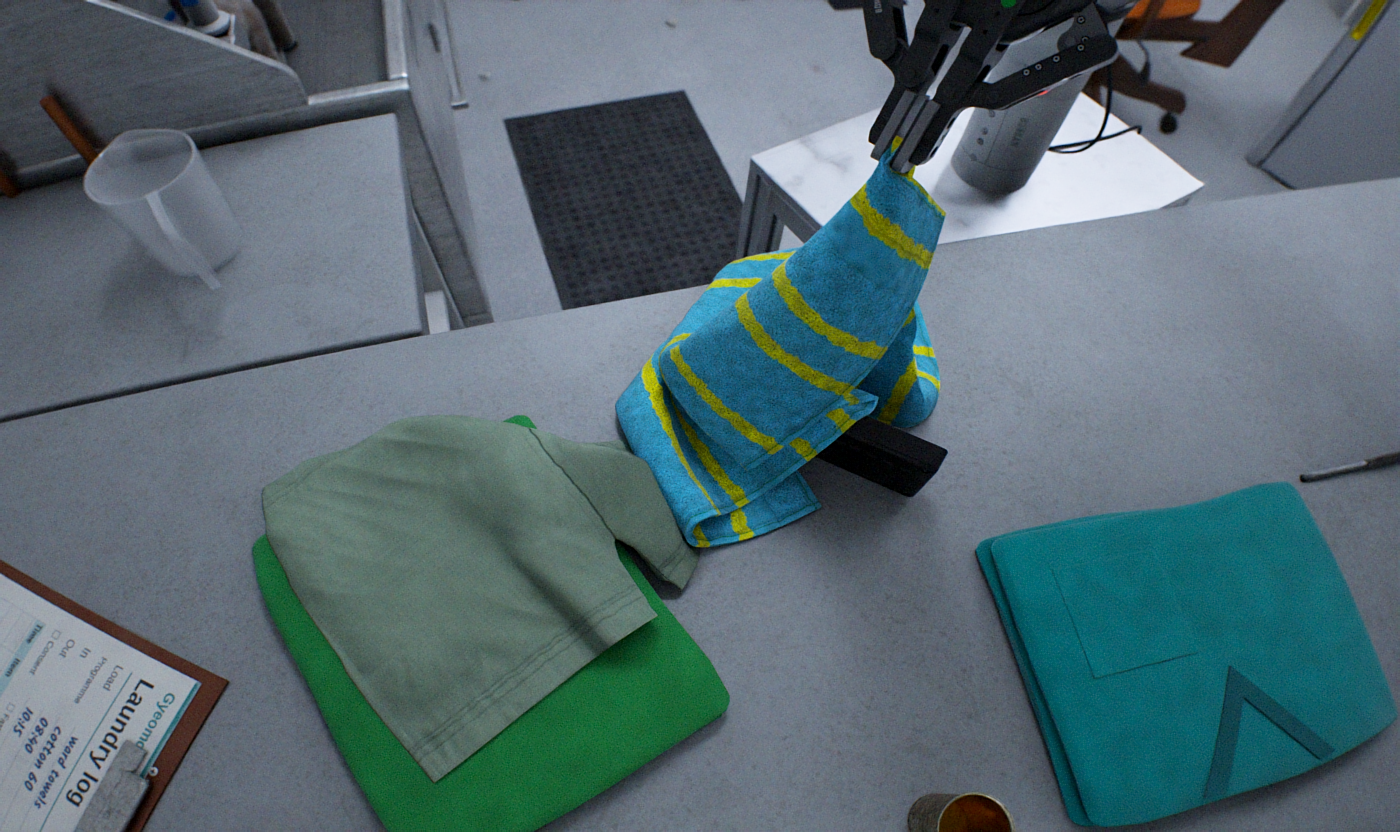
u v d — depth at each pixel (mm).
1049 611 473
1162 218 689
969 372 590
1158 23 1674
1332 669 455
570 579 445
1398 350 623
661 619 465
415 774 414
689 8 2320
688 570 494
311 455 534
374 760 417
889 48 324
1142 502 538
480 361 580
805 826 426
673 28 2260
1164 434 568
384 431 510
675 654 454
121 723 430
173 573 486
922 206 382
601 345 591
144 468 523
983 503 534
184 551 494
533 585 460
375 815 419
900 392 529
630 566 481
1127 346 609
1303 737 431
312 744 437
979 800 394
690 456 530
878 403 549
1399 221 714
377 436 510
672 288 1736
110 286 606
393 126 713
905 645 481
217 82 647
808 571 504
